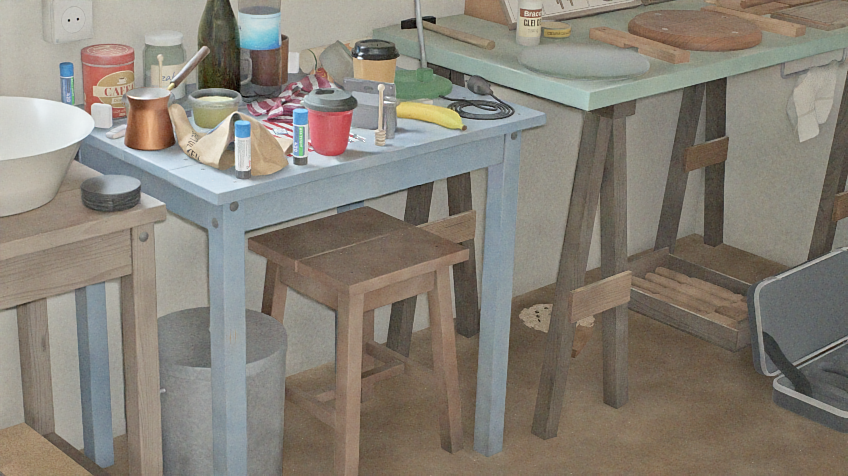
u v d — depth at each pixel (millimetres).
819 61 3952
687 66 3038
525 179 3799
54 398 2987
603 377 3300
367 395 3312
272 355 2767
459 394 3366
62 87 2723
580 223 3023
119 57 2675
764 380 3486
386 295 2888
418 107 2766
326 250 2927
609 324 3222
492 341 3004
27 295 2337
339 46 2929
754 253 4256
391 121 2649
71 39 2729
